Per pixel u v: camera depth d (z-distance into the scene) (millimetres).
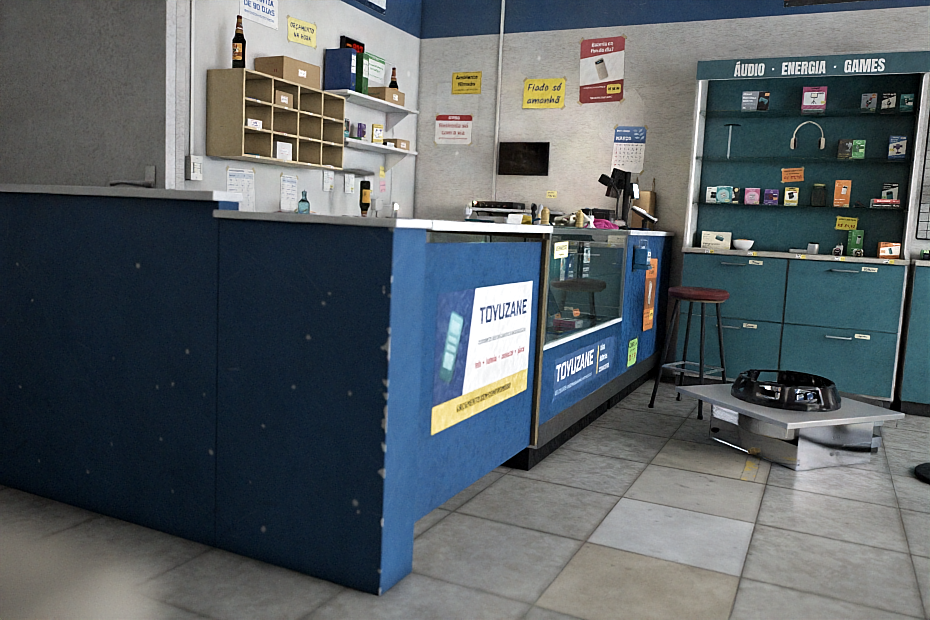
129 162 2475
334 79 4617
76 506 2402
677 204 4962
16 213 2416
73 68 2545
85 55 2518
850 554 2328
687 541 2367
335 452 1953
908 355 4202
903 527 2573
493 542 2290
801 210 4638
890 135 4406
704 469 3097
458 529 2374
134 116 2450
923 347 4168
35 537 205
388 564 1951
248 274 2030
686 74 4875
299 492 2013
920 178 4369
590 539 2346
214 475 2139
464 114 5562
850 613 1960
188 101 3729
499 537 2328
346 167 4971
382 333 1864
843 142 4407
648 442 3454
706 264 4567
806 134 4594
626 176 4471
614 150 5109
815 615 1940
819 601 2016
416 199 5788
